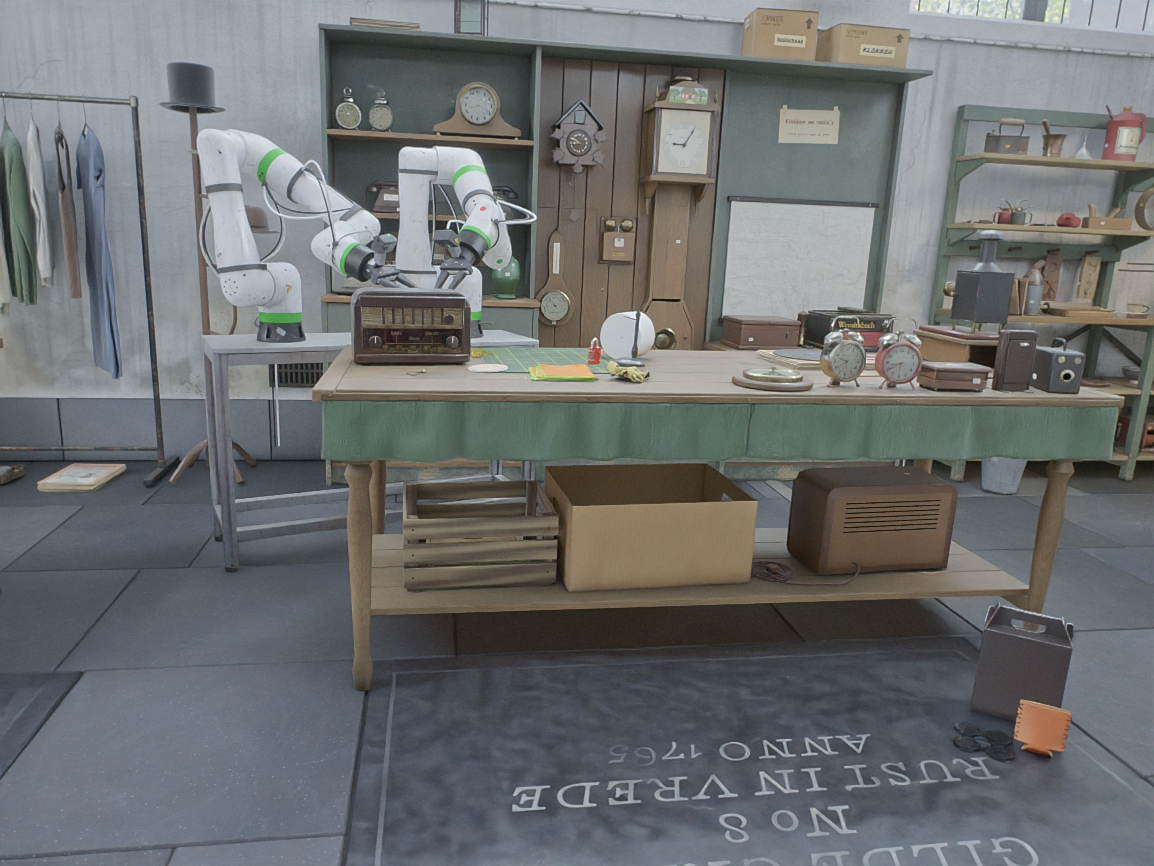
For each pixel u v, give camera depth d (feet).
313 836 5.109
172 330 12.491
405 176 9.261
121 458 12.816
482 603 6.938
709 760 5.989
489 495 8.153
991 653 6.625
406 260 9.468
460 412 6.131
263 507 9.882
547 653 7.470
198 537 9.847
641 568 7.297
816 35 12.091
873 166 13.435
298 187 8.508
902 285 14.100
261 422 13.011
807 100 13.027
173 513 10.621
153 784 5.502
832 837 5.257
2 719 6.142
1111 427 6.970
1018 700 6.596
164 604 8.093
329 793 5.483
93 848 4.922
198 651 7.232
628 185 12.807
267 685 6.739
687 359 8.165
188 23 11.582
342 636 7.599
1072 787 5.847
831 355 6.779
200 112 11.392
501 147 12.275
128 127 11.770
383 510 8.464
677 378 7.011
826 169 13.329
